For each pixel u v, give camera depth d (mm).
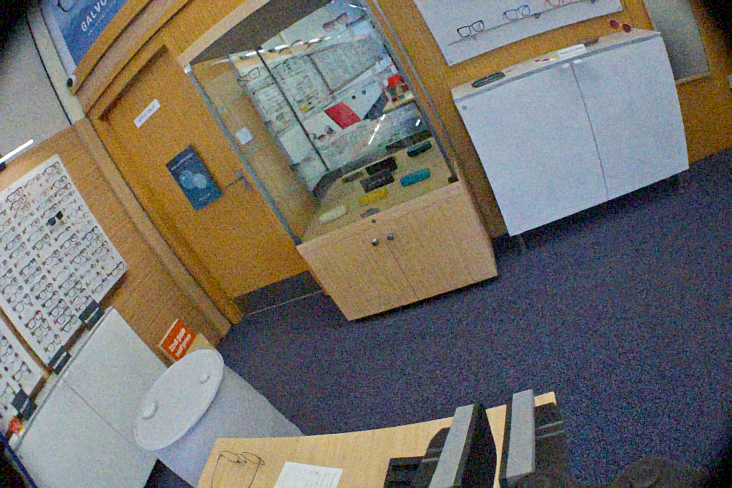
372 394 1745
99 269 2039
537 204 1806
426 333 1918
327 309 2590
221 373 1109
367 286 2074
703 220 1358
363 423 1614
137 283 2426
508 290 1856
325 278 2091
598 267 1617
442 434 90
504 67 1732
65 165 2019
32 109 1755
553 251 1897
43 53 1785
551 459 61
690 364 939
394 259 1949
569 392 1210
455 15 1603
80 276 1979
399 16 1680
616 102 1427
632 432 917
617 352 1209
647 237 1550
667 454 760
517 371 1433
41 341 1444
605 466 886
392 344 1979
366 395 1758
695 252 1272
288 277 2835
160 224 2663
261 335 2738
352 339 2182
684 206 1516
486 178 2095
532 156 1678
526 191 1781
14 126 1597
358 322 2292
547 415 77
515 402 84
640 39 1227
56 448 1189
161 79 2101
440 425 608
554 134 1595
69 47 1888
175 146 2372
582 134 1560
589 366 1245
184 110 2213
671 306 1182
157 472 1881
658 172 1549
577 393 1185
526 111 1566
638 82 1337
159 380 1280
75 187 1981
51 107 1932
